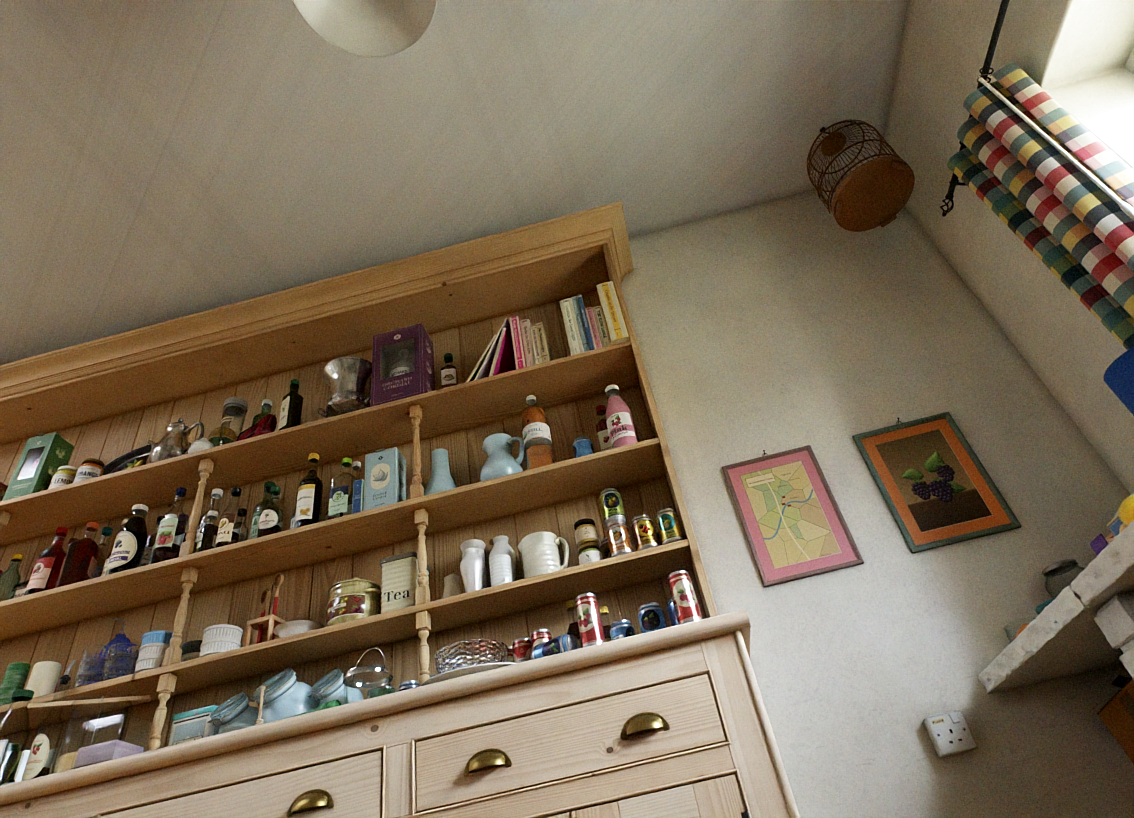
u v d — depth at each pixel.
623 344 2.242
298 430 2.288
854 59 2.476
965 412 2.130
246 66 2.152
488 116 2.411
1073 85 1.831
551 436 2.347
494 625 1.976
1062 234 1.692
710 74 2.429
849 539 1.946
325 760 1.525
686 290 2.678
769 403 2.287
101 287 2.684
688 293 2.666
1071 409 2.041
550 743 1.462
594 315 2.356
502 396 2.330
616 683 1.511
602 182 2.698
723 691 1.459
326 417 2.489
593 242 2.562
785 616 1.860
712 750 1.396
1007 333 2.264
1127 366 1.002
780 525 2.015
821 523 1.995
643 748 1.422
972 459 2.022
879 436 2.129
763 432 2.223
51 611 2.171
